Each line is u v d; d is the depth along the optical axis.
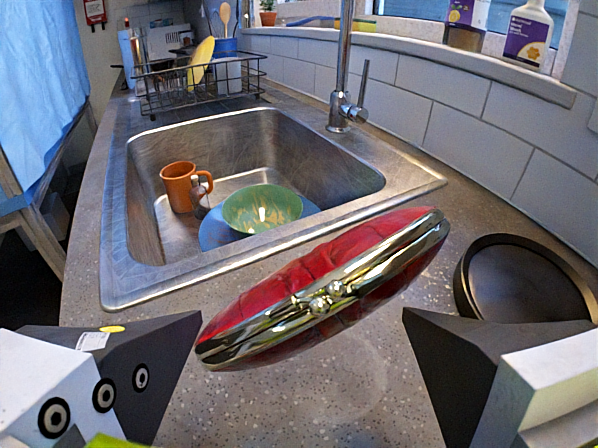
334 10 0.719
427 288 0.252
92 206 0.351
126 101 0.824
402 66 0.473
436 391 0.066
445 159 0.466
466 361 0.053
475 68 0.346
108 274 0.253
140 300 0.232
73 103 0.896
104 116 0.711
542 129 0.292
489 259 0.258
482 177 0.408
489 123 0.365
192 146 0.641
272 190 0.561
